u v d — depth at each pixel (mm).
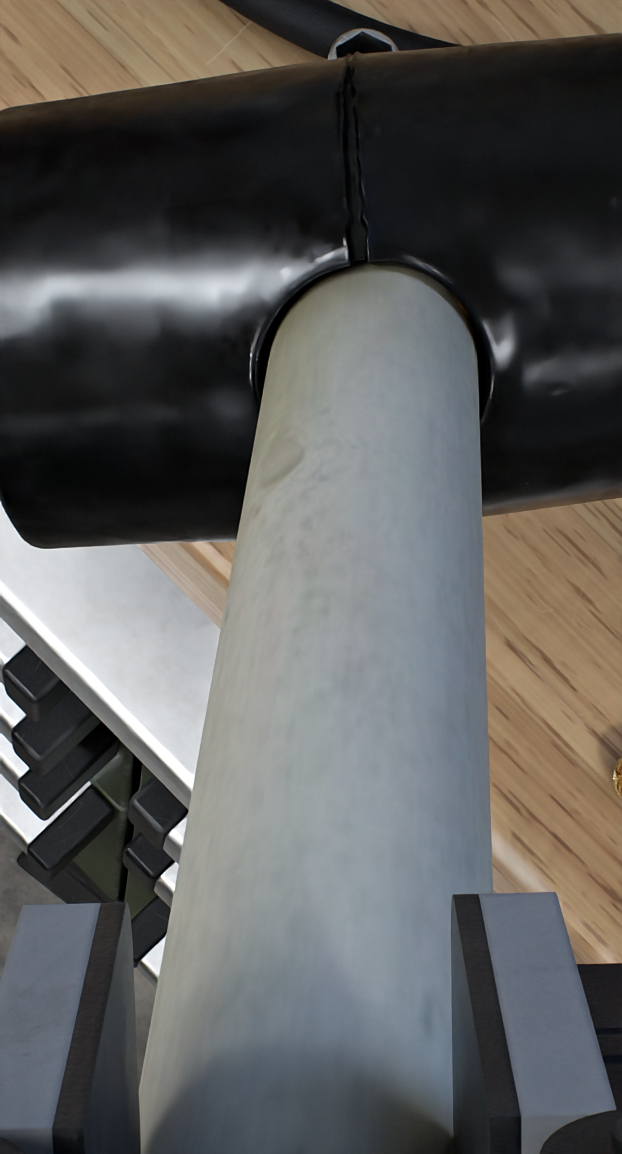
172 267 330
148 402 334
